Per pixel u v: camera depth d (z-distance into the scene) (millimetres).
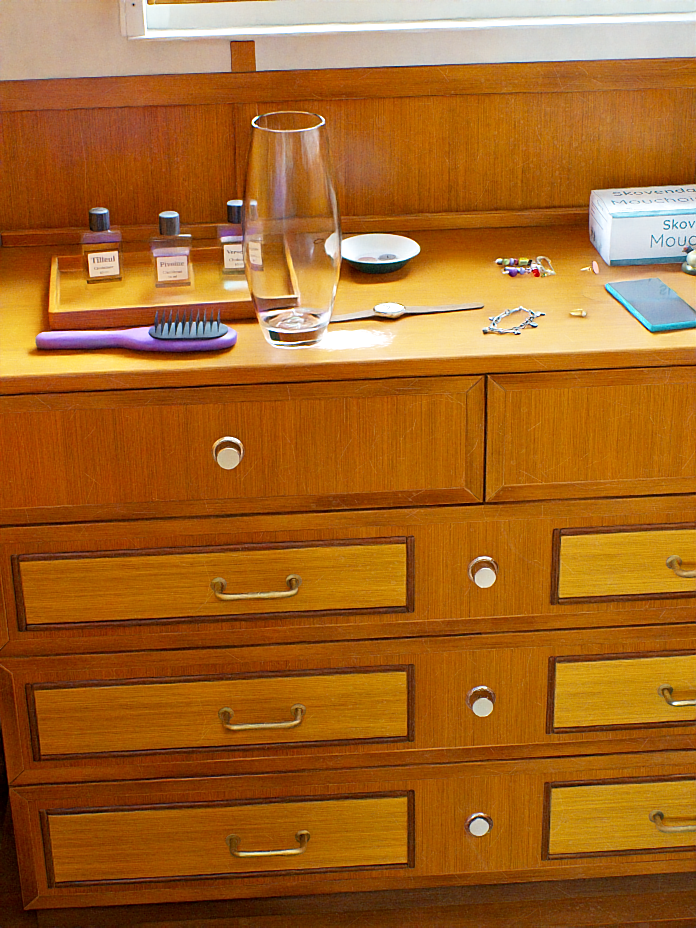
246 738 2360
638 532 2269
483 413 2188
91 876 2438
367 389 2164
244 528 2232
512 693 2362
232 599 2230
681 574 2260
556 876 2493
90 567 2238
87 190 2504
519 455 2216
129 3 2360
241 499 2215
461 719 2374
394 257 2413
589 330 2208
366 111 2483
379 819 2429
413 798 2416
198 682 2320
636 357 2160
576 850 2473
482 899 2571
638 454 2226
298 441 2188
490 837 2459
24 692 2313
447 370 2151
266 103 2469
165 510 2214
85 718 2330
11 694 2311
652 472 2238
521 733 2390
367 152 2508
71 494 2198
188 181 2508
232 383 2140
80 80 2427
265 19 2420
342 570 2263
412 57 2455
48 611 2260
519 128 2507
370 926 2536
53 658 2293
